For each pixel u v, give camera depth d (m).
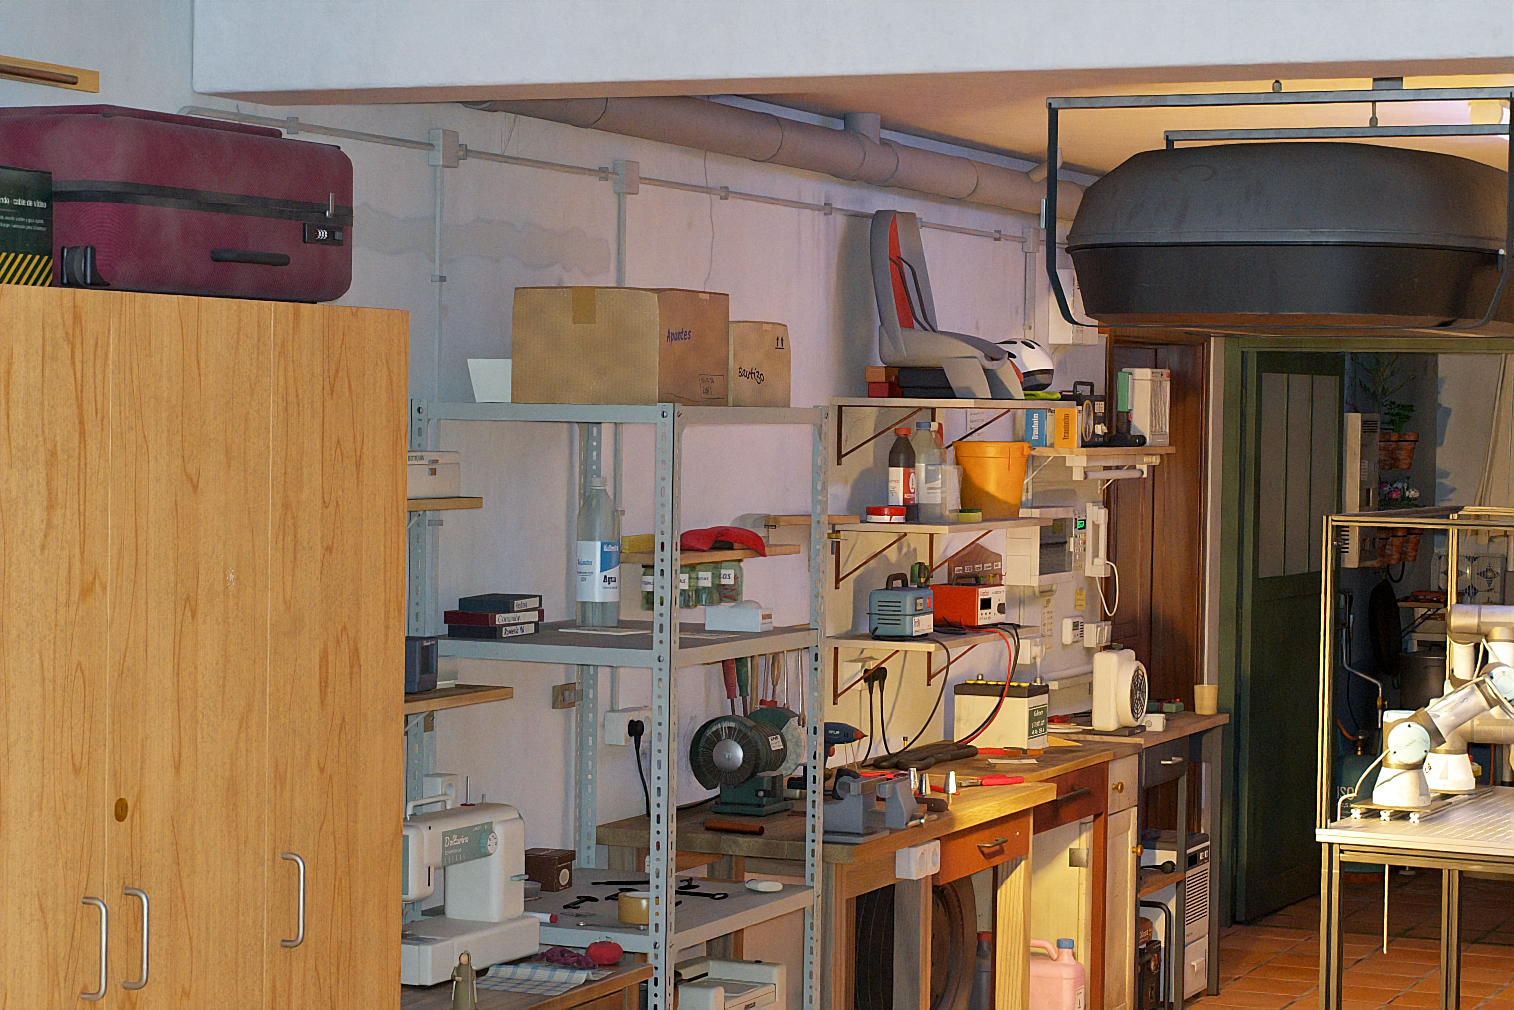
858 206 8.342
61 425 4.323
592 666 7.038
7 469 4.219
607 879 6.793
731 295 7.645
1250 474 11.420
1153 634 11.274
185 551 4.595
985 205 9.199
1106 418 10.225
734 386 6.464
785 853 6.830
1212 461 11.278
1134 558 11.102
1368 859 7.141
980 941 8.784
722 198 7.568
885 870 7.085
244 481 4.728
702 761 7.253
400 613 5.145
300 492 4.867
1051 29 4.966
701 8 5.199
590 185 6.970
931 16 5.043
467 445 6.509
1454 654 7.864
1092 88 7.401
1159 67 4.911
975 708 8.707
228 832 4.714
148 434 4.505
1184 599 11.240
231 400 4.691
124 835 4.478
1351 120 8.089
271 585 4.801
